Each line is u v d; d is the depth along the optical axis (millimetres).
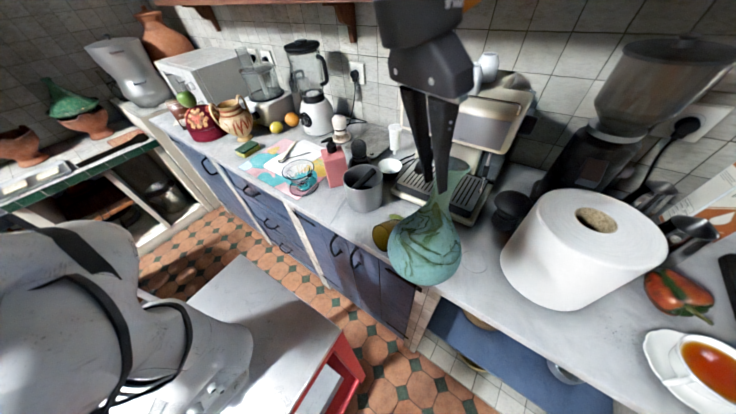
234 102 1075
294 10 1022
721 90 508
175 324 341
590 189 591
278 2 752
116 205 1623
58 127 1632
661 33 507
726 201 515
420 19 149
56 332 212
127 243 327
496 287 550
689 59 383
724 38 469
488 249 621
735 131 531
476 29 687
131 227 1929
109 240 306
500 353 798
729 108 511
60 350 206
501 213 618
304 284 1544
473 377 1057
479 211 674
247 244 1816
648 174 644
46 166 1407
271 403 452
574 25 571
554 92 672
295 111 1256
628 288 525
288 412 442
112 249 300
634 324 476
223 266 1695
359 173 773
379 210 752
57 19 1469
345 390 1025
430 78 174
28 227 1305
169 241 1905
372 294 1006
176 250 1834
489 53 567
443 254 310
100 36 1624
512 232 652
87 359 214
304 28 1050
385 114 1079
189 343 359
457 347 820
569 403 700
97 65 1662
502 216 620
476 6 656
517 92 528
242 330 527
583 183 546
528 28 622
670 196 581
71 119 1586
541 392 721
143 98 1507
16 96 1460
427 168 286
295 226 1059
